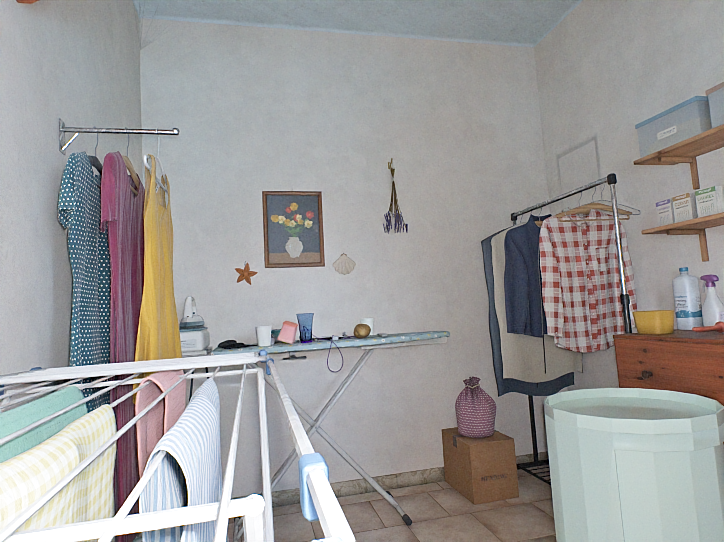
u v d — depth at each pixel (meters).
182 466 0.377
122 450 1.229
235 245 2.634
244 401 2.565
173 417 0.901
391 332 2.788
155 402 0.617
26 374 0.989
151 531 0.440
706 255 2.043
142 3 2.544
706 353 1.605
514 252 2.654
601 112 2.626
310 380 2.655
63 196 1.215
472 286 2.933
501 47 3.147
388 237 2.840
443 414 2.811
